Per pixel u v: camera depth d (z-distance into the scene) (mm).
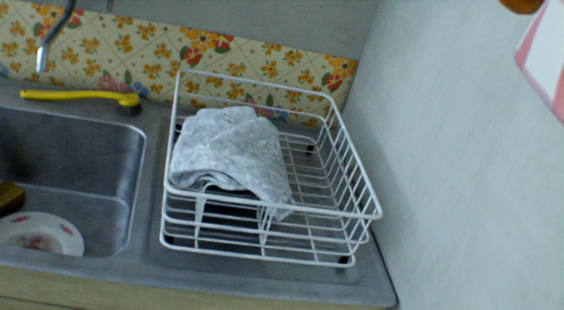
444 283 670
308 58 1087
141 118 1043
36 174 1031
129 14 993
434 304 685
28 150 1003
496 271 569
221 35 1037
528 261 519
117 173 1055
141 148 1004
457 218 667
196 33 1028
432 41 800
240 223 854
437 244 704
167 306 731
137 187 855
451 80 730
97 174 1051
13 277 671
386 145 917
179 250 763
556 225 486
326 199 976
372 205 938
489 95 634
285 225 878
